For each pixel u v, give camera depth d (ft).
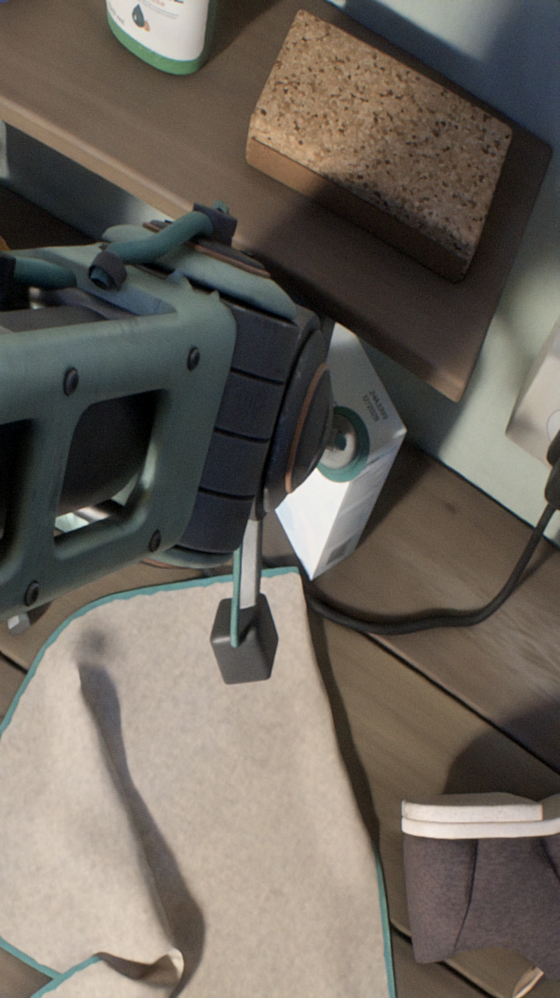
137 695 2.679
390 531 2.755
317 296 1.829
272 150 1.795
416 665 2.699
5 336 0.969
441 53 1.880
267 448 1.417
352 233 1.835
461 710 2.676
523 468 2.626
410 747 2.661
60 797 2.622
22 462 1.047
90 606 2.717
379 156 1.755
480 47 1.819
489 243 1.834
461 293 1.816
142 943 2.528
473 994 2.558
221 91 1.886
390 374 2.666
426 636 2.708
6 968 2.579
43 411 1.011
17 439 1.055
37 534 1.070
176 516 1.287
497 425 2.568
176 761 2.652
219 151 1.864
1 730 2.666
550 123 1.851
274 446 1.552
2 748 2.659
